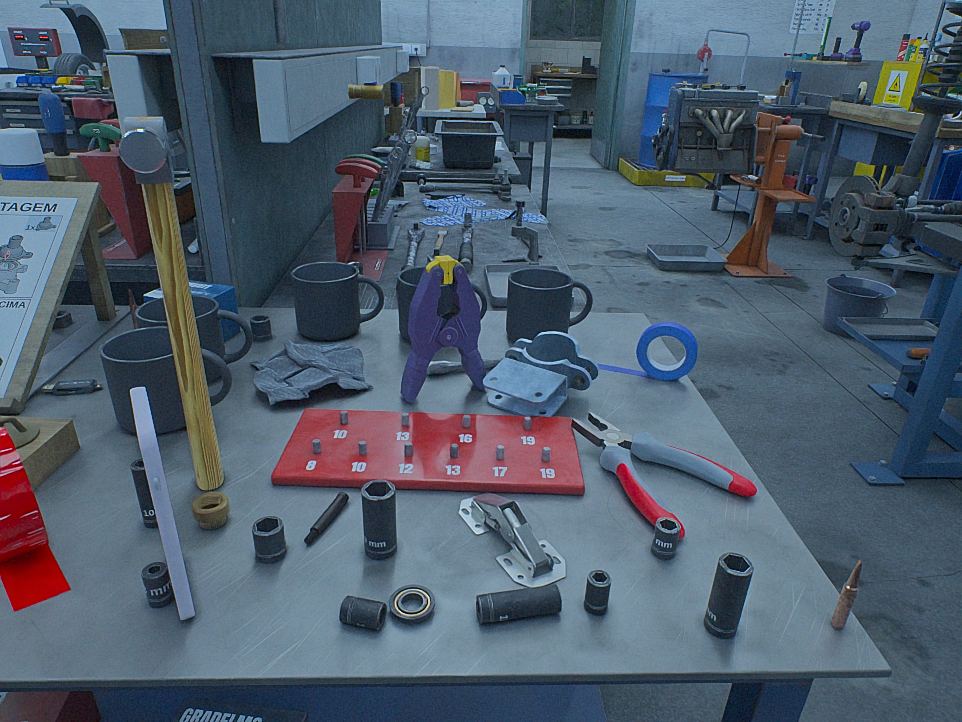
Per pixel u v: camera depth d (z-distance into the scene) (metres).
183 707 1.032
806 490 2.098
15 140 1.024
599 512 0.611
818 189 4.783
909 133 3.837
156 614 0.488
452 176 2.398
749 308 3.566
